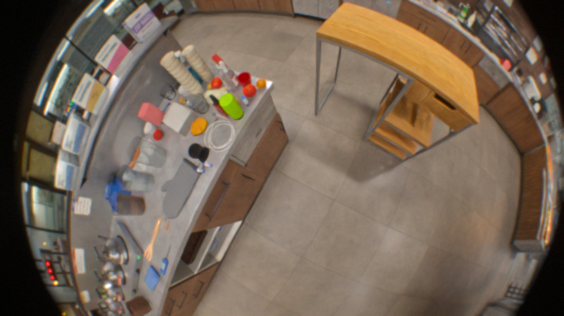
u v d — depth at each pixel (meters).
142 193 0.718
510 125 1.024
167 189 0.681
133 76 0.598
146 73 0.660
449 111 0.628
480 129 1.366
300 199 1.493
